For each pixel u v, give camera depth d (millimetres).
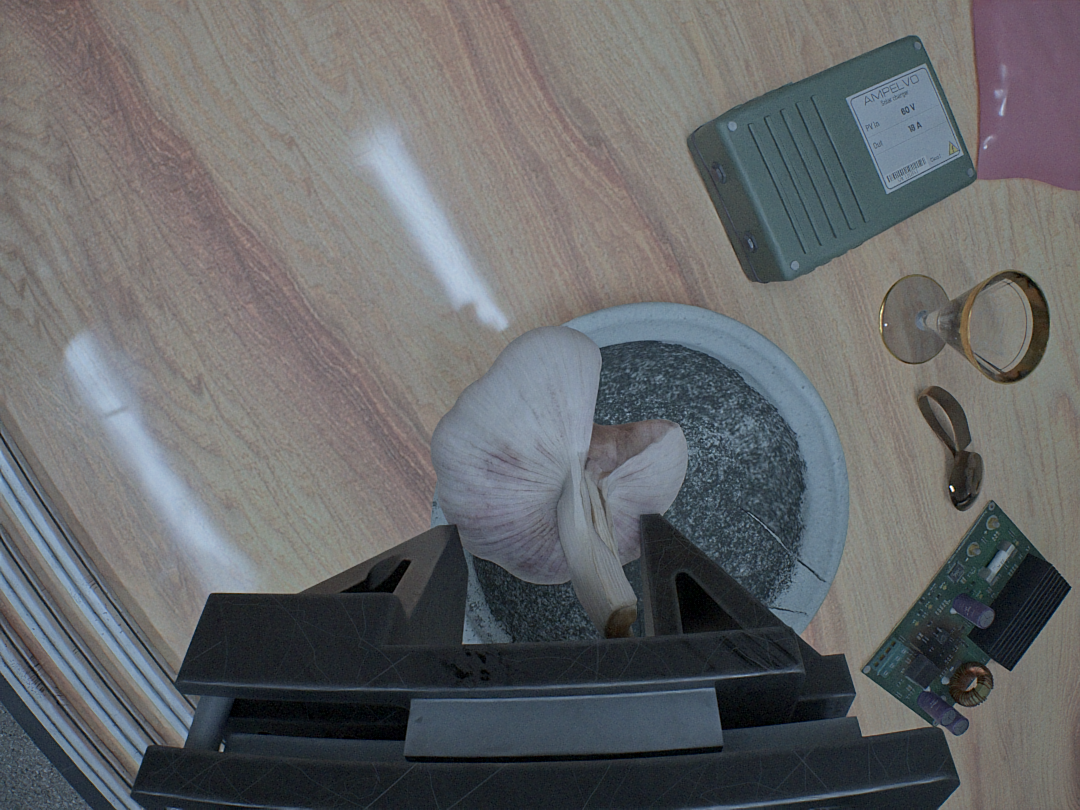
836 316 487
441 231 441
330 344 440
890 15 464
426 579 118
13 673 417
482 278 448
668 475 147
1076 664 576
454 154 436
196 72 404
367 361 445
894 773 71
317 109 419
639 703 85
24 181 395
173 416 431
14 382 411
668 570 130
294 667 90
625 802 73
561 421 136
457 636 137
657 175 456
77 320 413
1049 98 492
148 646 440
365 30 417
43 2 380
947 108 416
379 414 450
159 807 78
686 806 72
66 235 405
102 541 434
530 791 75
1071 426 534
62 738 426
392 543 463
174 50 400
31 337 409
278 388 439
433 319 447
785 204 406
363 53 419
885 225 421
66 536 421
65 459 423
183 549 443
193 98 406
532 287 454
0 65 381
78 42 388
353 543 459
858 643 528
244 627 96
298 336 436
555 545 144
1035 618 516
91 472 427
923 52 409
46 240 403
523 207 446
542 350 143
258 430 440
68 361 415
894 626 531
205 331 427
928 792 72
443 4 421
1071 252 513
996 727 569
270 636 95
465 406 146
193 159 412
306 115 419
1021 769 585
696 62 449
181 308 423
